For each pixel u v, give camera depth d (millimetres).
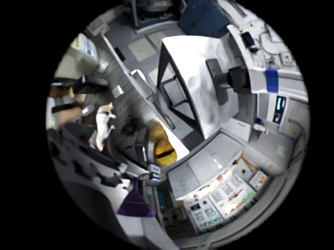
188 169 1457
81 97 95
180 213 2084
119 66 137
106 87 140
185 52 164
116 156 53
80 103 105
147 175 291
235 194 650
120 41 468
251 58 406
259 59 332
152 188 1815
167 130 264
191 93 219
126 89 174
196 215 632
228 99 269
